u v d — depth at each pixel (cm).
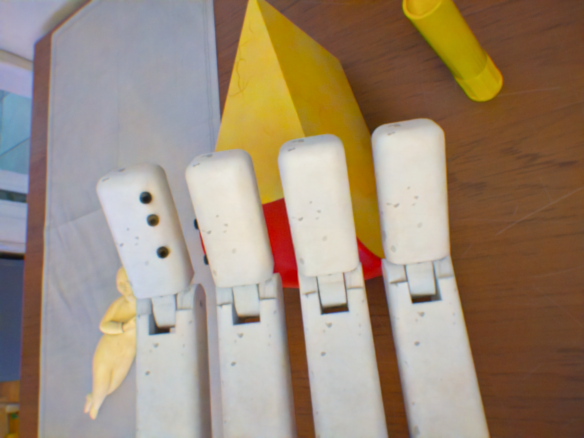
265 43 19.7
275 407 10.0
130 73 39.0
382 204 9.9
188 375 10.5
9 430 198.4
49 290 42.0
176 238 10.7
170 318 11.2
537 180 19.7
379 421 9.6
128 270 10.6
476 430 9.3
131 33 39.8
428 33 16.3
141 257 10.5
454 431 9.3
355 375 9.9
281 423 9.9
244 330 10.6
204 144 32.4
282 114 18.6
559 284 18.7
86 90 43.1
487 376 19.8
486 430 9.4
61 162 44.0
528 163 20.0
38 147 47.4
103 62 41.9
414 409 9.6
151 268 10.6
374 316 23.3
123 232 10.2
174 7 36.7
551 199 19.3
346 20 26.7
